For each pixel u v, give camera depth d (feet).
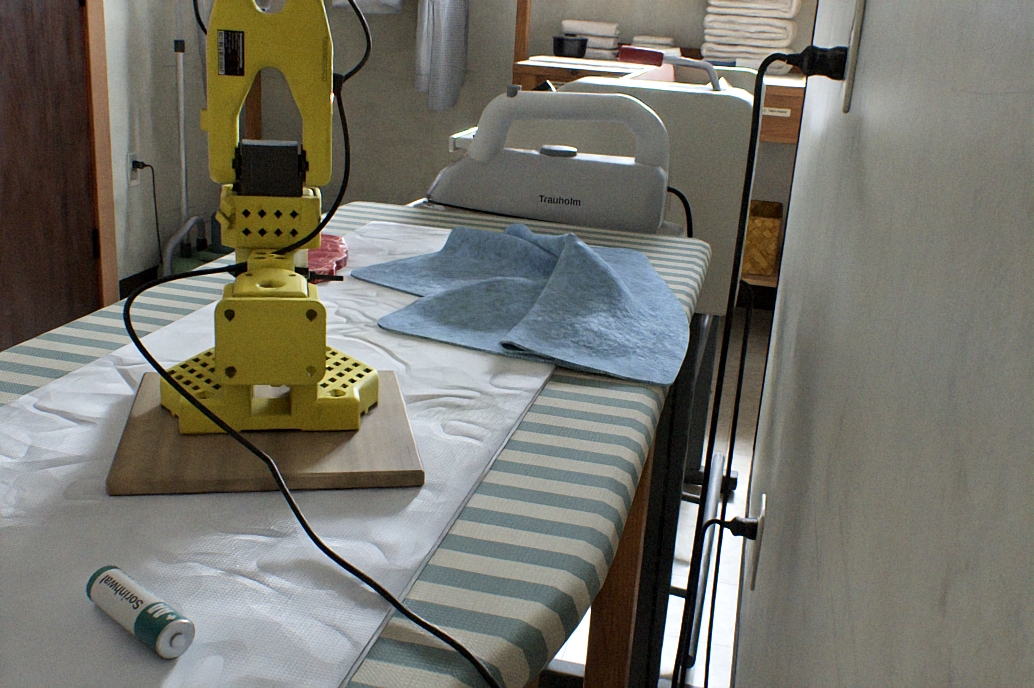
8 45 9.775
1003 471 0.729
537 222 3.708
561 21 13.395
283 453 1.670
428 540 1.496
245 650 1.224
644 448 1.949
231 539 1.463
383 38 13.977
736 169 4.691
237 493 1.594
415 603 1.362
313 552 1.444
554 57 12.079
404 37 13.909
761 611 3.818
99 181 11.285
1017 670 0.634
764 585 3.858
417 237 3.312
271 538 1.473
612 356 2.297
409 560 1.441
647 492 3.636
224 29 1.776
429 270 2.903
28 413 1.829
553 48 12.364
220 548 1.438
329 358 1.937
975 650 0.738
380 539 1.490
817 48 2.844
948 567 0.859
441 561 1.466
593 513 1.633
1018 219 0.783
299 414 1.739
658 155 3.804
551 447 1.862
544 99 3.850
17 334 10.423
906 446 1.146
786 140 10.958
